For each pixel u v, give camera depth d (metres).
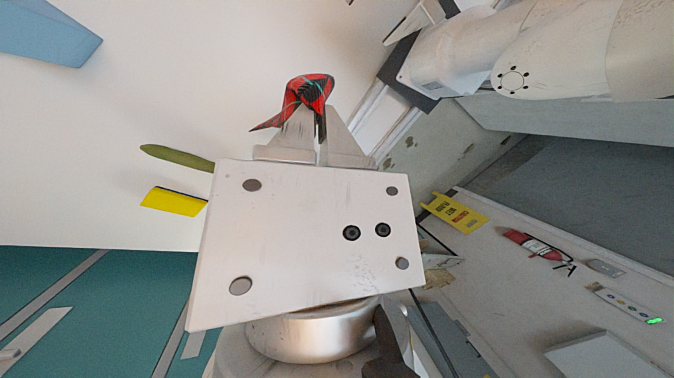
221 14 0.248
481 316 1.385
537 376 1.081
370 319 0.058
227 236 0.053
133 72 0.262
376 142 0.457
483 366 1.005
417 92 0.364
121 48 0.244
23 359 0.319
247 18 0.257
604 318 0.985
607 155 1.291
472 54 0.238
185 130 0.328
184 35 0.252
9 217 0.345
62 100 0.262
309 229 0.062
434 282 1.433
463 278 1.574
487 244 1.534
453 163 1.720
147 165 0.350
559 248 1.209
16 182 0.312
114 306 0.430
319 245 0.061
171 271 0.556
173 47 0.256
